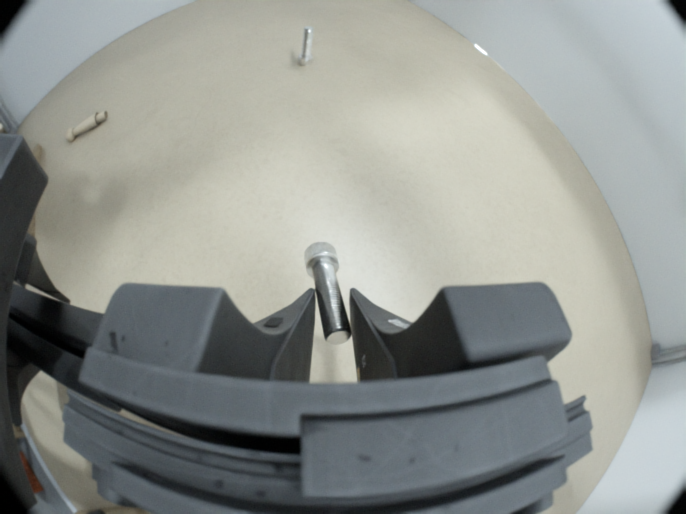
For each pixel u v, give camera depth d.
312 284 0.226
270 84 0.285
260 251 0.226
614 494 0.124
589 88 0.276
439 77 0.347
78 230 0.193
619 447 0.220
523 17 0.288
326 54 0.320
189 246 0.216
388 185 0.267
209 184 0.235
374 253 0.243
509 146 0.328
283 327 0.074
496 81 0.388
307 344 0.109
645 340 0.303
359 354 0.108
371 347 0.079
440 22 0.441
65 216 0.192
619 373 0.263
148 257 0.205
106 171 0.217
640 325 0.307
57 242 0.182
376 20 0.385
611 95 0.239
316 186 0.253
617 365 0.266
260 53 0.303
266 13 0.347
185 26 0.315
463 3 0.367
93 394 0.065
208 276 0.212
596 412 0.235
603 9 0.120
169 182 0.228
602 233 0.333
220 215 0.229
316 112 0.280
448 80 0.350
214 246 0.220
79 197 0.202
